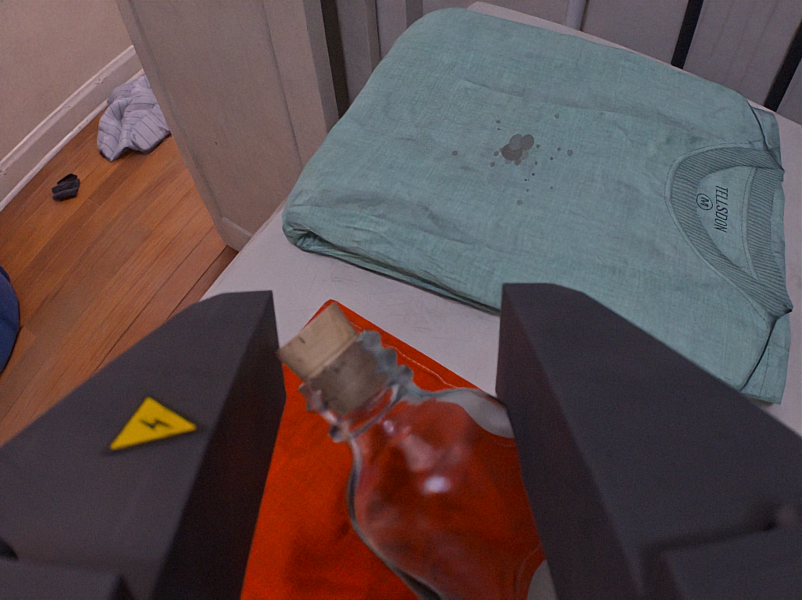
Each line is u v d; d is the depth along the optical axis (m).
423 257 0.293
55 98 1.632
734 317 0.280
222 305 0.099
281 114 0.811
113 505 0.053
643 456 0.060
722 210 0.330
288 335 0.300
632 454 0.061
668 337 0.271
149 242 1.479
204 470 0.061
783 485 0.053
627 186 0.333
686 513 0.052
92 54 1.685
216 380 0.076
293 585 0.232
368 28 0.735
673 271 0.298
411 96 0.375
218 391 0.074
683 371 0.077
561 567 0.068
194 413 0.069
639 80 0.378
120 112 1.696
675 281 0.292
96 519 0.051
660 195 0.332
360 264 0.312
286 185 0.983
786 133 0.384
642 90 0.373
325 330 0.099
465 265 0.291
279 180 0.984
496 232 0.309
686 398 0.071
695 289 0.289
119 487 0.056
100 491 0.055
